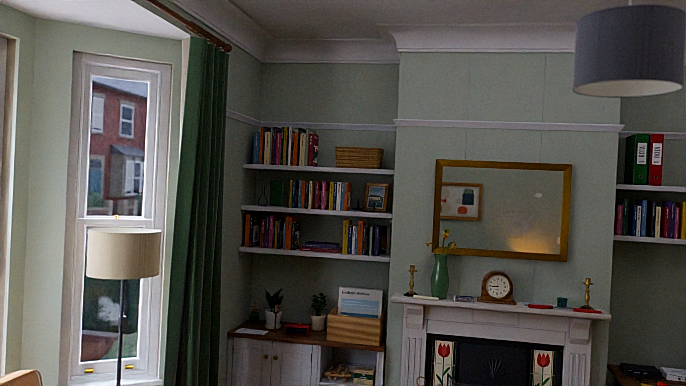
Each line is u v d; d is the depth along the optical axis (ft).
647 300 12.837
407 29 12.371
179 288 9.883
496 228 12.244
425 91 12.588
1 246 9.654
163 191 11.234
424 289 12.580
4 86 9.631
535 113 12.159
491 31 12.104
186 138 9.917
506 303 11.845
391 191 13.906
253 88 14.022
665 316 12.767
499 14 11.275
